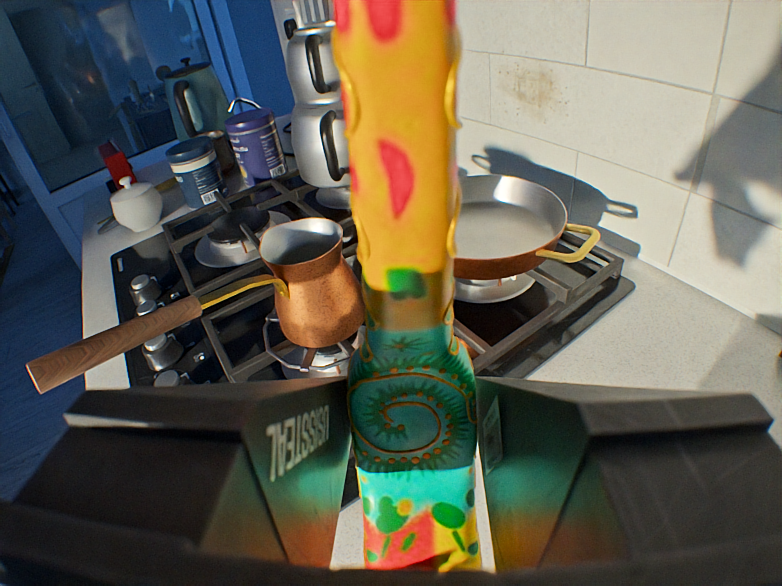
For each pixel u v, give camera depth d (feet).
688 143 1.203
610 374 1.179
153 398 0.164
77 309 7.138
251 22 6.744
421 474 0.375
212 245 2.004
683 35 1.050
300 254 1.254
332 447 0.319
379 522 0.376
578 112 1.510
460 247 1.489
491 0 1.572
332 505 0.314
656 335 1.259
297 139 1.955
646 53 1.177
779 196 1.020
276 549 0.184
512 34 1.579
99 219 2.646
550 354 1.242
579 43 1.360
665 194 1.359
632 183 1.455
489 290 1.493
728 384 1.070
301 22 2.456
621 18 1.184
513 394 0.260
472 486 0.387
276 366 1.362
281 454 0.195
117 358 1.533
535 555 0.194
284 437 0.197
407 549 0.363
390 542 0.367
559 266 1.552
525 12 1.474
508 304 1.435
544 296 1.439
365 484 0.385
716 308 1.298
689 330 1.249
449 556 0.358
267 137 2.409
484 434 0.360
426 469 0.373
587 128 1.510
